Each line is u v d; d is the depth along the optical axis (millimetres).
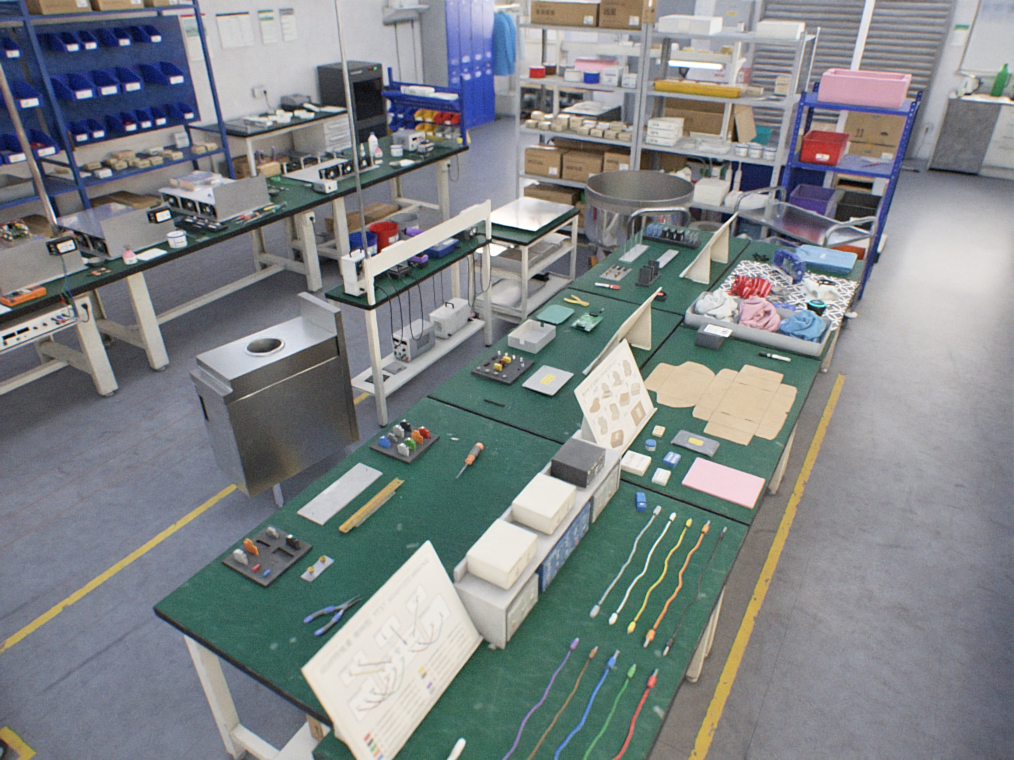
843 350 4943
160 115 6375
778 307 3678
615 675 1840
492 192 8070
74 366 4367
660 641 1931
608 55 10811
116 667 2739
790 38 5124
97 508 3509
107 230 4122
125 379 4551
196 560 3217
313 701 1771
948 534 3393
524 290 4817
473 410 2888
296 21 7954
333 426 3578
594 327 3525
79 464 3805
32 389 4442
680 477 2530
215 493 3611
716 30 5518
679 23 5454
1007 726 2555
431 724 1721
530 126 6485
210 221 4722
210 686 2192
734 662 2776
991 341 5072
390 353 4864
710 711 2597
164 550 3269
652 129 5919
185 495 3596
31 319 3719
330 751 1661
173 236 4319
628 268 4143
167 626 2905
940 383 4575
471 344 4982
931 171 8961
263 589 2078
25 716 2563
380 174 5790
